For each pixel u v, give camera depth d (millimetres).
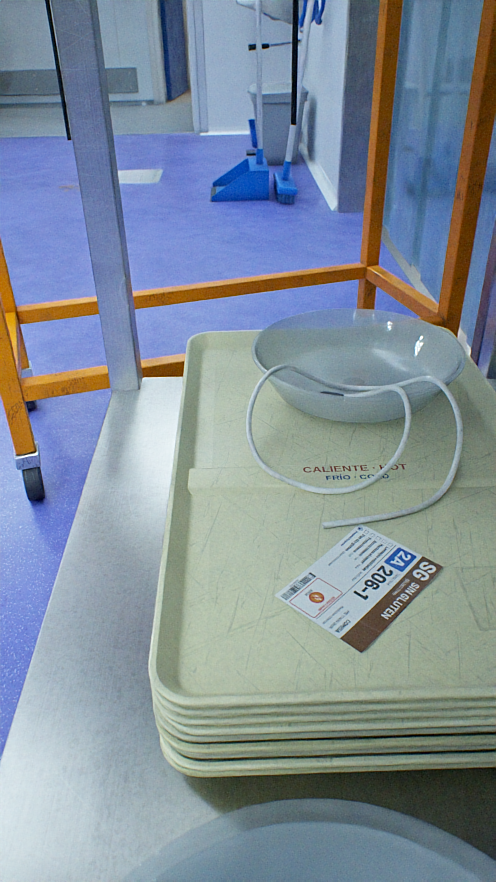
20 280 1931
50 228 2401
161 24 5499
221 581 480
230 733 393
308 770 417
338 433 645
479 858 390
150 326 1624
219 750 401
